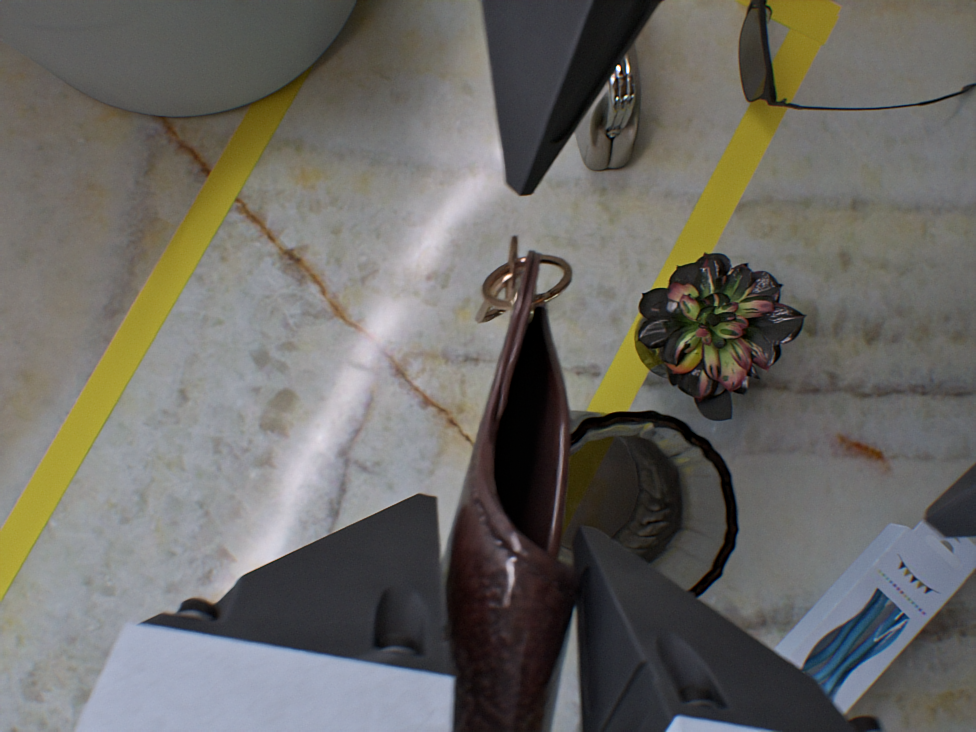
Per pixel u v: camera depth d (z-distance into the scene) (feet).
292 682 0.330
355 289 1.571
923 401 1.538
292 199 1.592
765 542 1.513
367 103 1.611
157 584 1.516
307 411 1.548
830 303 1.559
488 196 1.588
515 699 0.472
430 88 1.613
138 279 1.578
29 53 1.330
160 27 1.204
